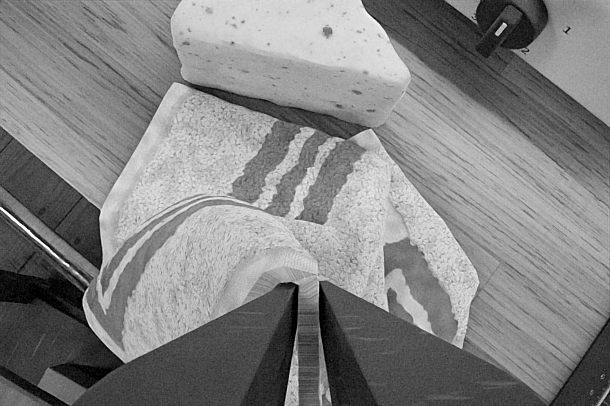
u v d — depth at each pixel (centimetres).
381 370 9.1
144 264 24.1
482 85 36.9
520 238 35.4
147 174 34.5
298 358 13.4
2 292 95.8
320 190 32.5
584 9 30.7
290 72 31.4
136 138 35.7
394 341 10.3
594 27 31.1
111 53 36.5
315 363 13.4
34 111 35.8
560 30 32.6
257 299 12.7
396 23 37.3
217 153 34.3
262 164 33.7
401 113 36.4
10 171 127.0
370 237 30.6
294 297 13.7
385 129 36.2
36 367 106.3
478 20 33.6
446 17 37.5
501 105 36.7
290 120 36.1
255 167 33.7
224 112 34.6
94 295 29.8
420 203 34.6
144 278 23.9
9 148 127.8
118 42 36.6
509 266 35.1
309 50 29.6
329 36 29.7
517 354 34.3
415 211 34.5
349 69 29.6
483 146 36.2
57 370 97.6
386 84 29.6
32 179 126.9
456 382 8.6
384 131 36.2
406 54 37.0
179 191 33.9
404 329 10.8
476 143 36.3
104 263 36.3
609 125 35.3
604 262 35.3
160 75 36.3
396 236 34.2
